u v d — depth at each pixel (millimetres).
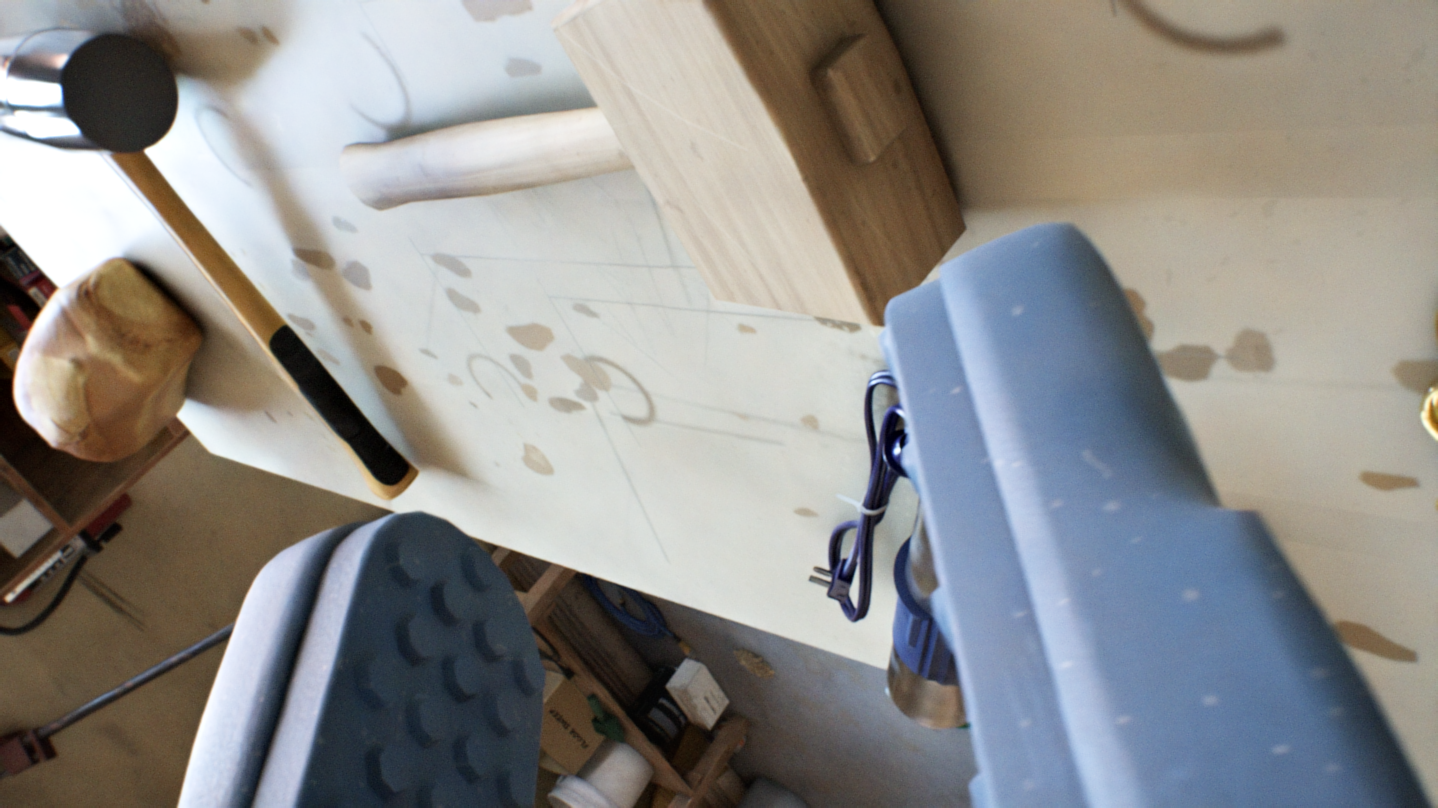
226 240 812
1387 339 339
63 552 2540
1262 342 365
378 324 763
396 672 63
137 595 2750
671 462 661
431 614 69
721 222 379
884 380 477
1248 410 388
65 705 2653
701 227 388
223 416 1155
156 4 625
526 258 591
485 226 592
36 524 2210
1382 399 355
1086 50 328
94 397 944
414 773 62
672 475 672
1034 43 336
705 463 638
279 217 731
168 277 943
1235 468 411
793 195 346
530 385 695
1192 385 395
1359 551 405
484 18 472
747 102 329
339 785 57
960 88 362
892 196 364
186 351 964
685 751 3834
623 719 3269
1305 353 359
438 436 847
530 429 742
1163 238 359
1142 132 337
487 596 75
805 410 543
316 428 1005
